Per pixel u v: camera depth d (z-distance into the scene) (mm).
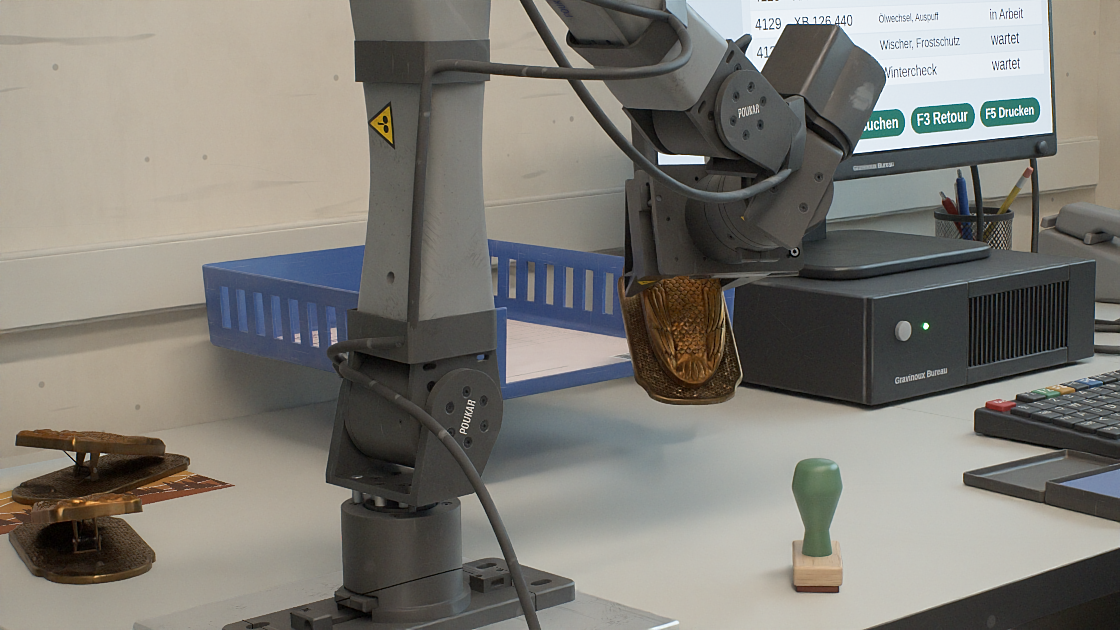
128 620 1184
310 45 1769
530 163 1941
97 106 1647
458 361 1110
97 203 1656
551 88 1947
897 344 1707
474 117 1097
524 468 1527
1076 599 1270
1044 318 1836
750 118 1242
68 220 1641
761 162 1253
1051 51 2020
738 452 1565
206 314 1732
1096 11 2481
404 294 1099
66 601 1222
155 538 1355
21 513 1423
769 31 1768
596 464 1536
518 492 1458
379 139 1113
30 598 1229
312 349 1565
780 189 1291
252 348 1629
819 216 1302
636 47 1181
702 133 1229
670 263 1371
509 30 1907
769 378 1779
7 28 1590
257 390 1773
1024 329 1816
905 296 1707
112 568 1271
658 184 1378
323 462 1557
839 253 1851
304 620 1092
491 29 1893
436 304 1093
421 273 1092
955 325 1754
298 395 1800
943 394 1762
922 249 1867
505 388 1441
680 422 1672
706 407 1727
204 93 1708
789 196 1292
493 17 1893
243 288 1624
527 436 1632
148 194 1685
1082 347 1874
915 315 1718
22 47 1600
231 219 1738
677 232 1376
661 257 1370
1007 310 1801
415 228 1068
